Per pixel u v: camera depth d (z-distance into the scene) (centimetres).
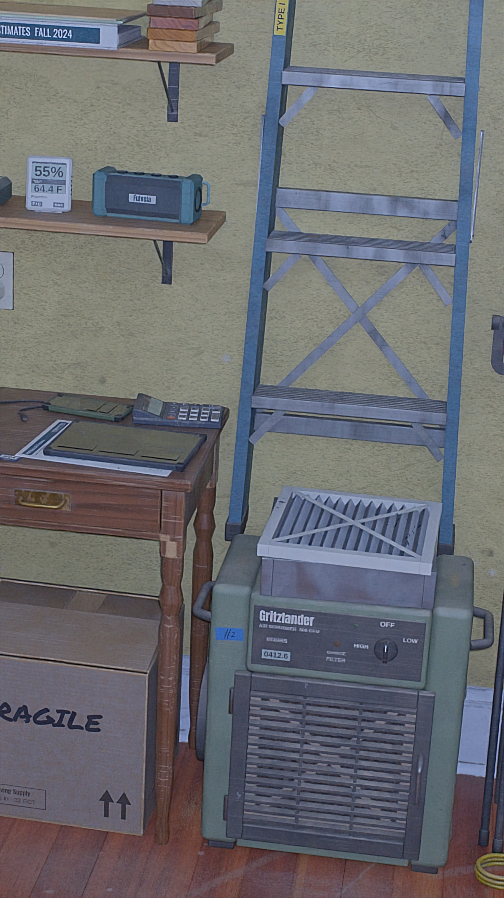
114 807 303.7
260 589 279.4
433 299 305.5
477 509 317.7
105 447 285.1
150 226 288.3
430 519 292.7
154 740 306.4
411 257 290.6
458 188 298.2
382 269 305.0
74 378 320.6
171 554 282.0
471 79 279.6
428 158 297.2
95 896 286.0
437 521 291.9
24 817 307.9
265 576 278.5
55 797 305.3
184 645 336.1
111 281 313.1
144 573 332.1
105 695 296.4
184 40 272.4
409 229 301.9
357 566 275.7
